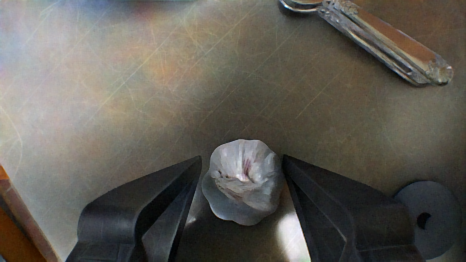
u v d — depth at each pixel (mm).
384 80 157
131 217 70
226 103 166
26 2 182
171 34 170
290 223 160
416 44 137
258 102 164
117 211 72
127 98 172
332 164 159
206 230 164
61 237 173
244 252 162
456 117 152
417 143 154
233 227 163
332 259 94
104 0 176
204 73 168
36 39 180
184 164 122
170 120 169
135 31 173
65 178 174
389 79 157
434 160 153
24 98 179
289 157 133
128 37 173
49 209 175
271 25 165
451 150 152
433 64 135
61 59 177
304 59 162
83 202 172
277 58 164
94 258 65
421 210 148
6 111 180
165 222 109
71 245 172
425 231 148
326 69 161
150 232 105
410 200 149
